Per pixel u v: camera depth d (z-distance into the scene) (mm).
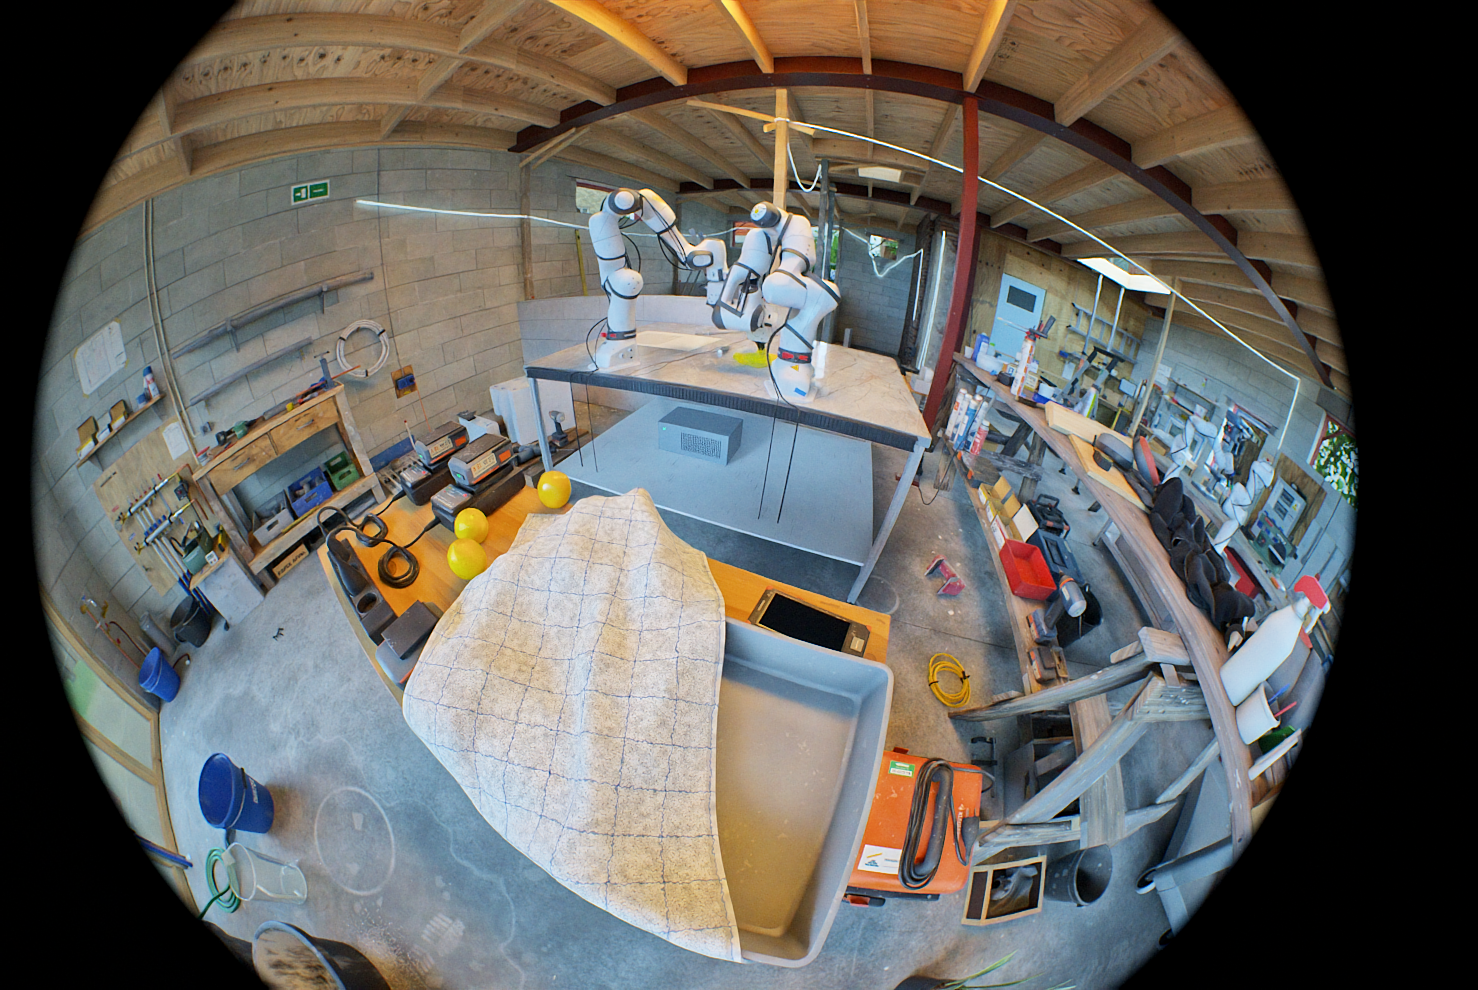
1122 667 258
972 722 816
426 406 2409
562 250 3158
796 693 340
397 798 526
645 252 4441
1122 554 1190
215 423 729
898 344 6138
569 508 616
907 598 1363
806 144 2144
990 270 3443
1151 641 199
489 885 398
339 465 1683
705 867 161
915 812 359
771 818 221
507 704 271
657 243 4602
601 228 1008
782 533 1415
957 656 1071
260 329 893
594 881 129
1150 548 327
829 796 233
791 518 1497
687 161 3350
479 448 568
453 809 572
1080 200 1116
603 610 376
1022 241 2634
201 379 562
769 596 450
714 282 1331
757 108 1796
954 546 1631
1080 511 1866
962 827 296
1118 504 477
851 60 881
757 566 1561
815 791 240
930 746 786
